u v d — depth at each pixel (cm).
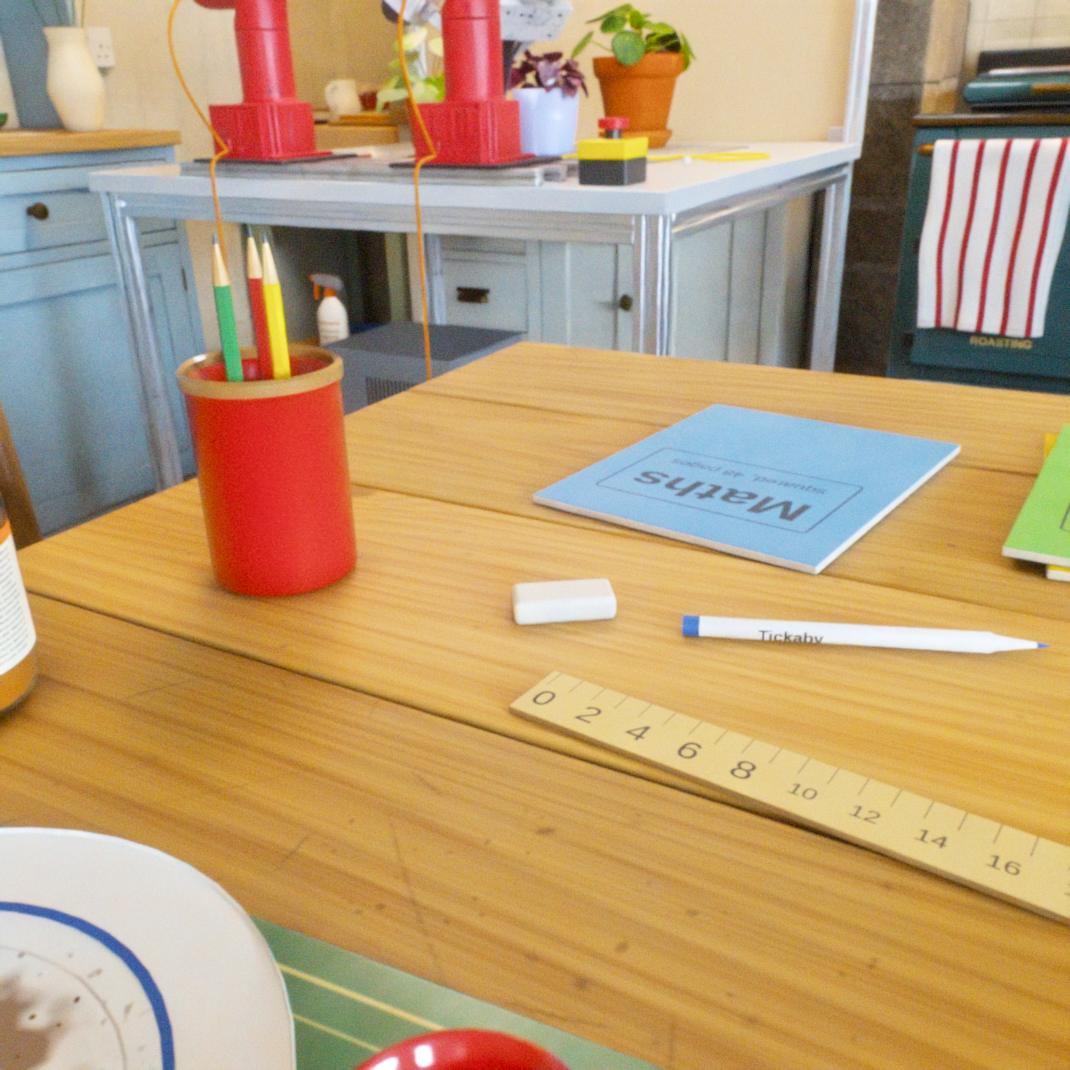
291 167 155.4
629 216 132.0
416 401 77.2
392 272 283.3
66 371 214.8
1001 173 186.5
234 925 26.4
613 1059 24.4
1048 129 188.3
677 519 53.9
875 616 44.9
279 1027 23.5
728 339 238.8
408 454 66.1
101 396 223.1
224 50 293.2
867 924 28.8
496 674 41.2
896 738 36.6
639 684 40.2
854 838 31.6
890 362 215.8
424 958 28.0
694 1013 26.2
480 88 141.2
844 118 200.8
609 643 43.2
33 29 231.0
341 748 36.9
